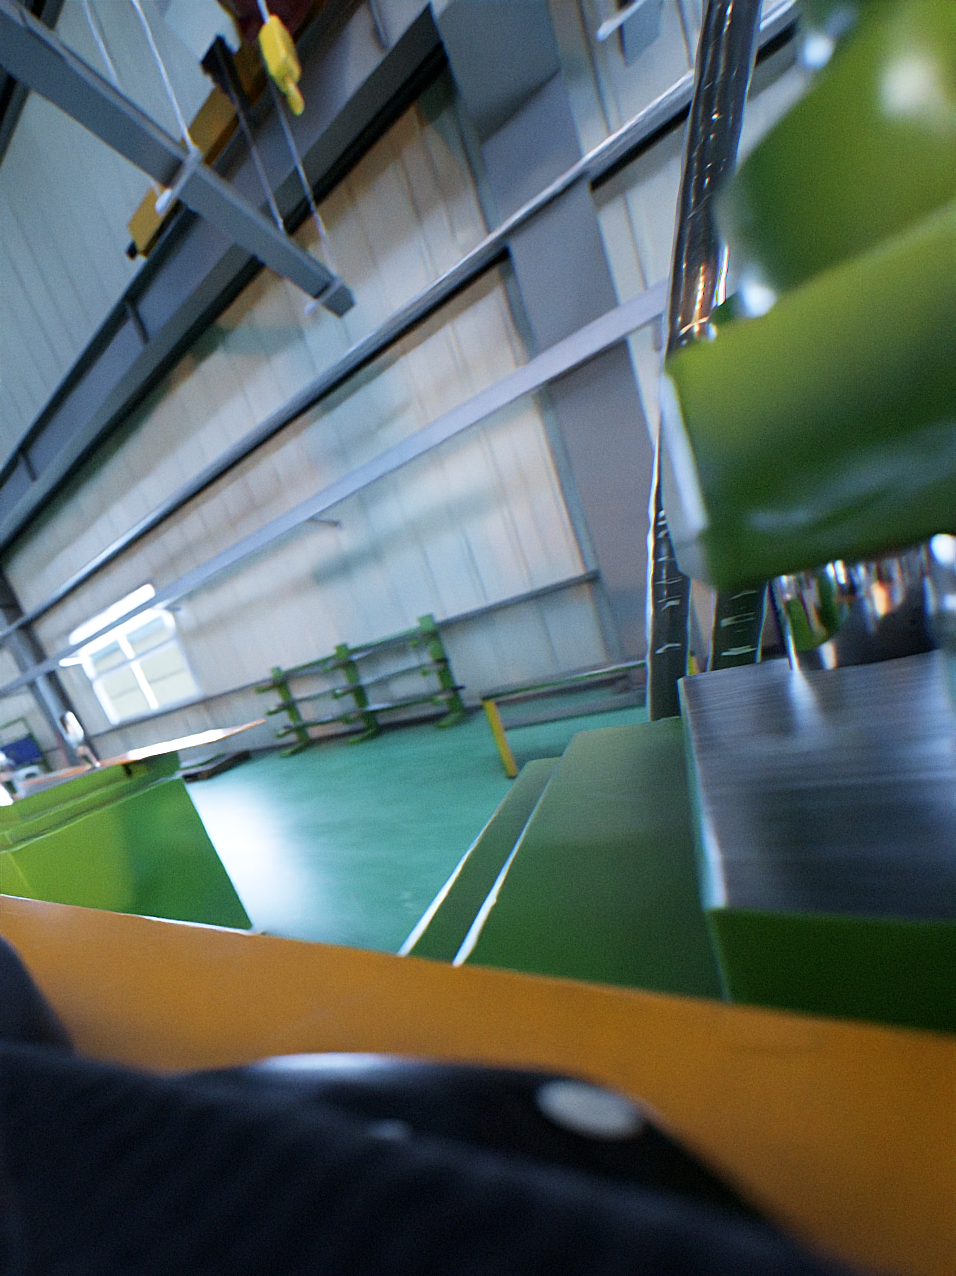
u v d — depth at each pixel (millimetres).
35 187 3967
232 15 2233
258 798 2972
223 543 4326
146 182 3456
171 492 4424
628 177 2229
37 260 4239
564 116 2057
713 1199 50
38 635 6675
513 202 2242
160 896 1093
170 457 4278
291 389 3463
